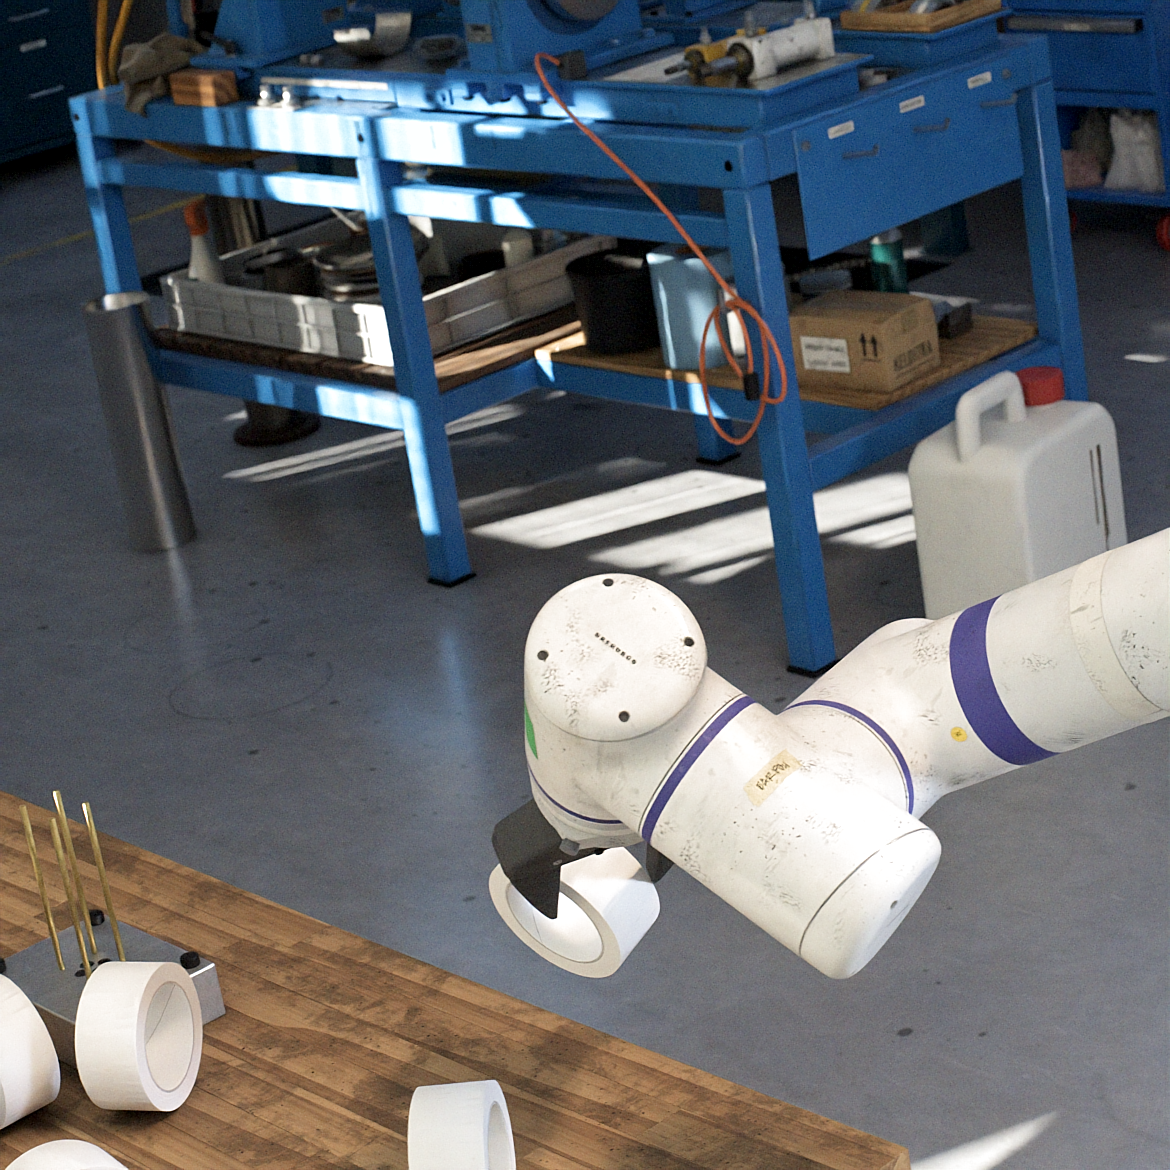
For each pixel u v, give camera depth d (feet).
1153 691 5.186
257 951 7.448
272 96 18.222
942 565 15.495
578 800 5.397
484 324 18.922
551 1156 6.289
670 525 18.748
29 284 28.190
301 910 14.026
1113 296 22.429
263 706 16.681
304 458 21.295
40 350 25.567
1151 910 12.829
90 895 7.907
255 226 21.464
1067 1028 11.942
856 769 5.258
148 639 18.023
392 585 18.376
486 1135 5.856
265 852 14.733
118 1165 5.898
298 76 18.415
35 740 16.633
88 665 17.717
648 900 6.326
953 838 13.819
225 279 20.530
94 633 18.262
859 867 5.086
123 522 20.408
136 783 15.826
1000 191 26.235
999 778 14.391
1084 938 12.672
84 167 19.834
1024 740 5.359
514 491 19.869
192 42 19.238
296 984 7.241
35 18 33.064
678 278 17.406
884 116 15.920
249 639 17.782
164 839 15.052
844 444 15.998
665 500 19.243
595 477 19.918
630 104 16.263
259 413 21.793
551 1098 6.533
